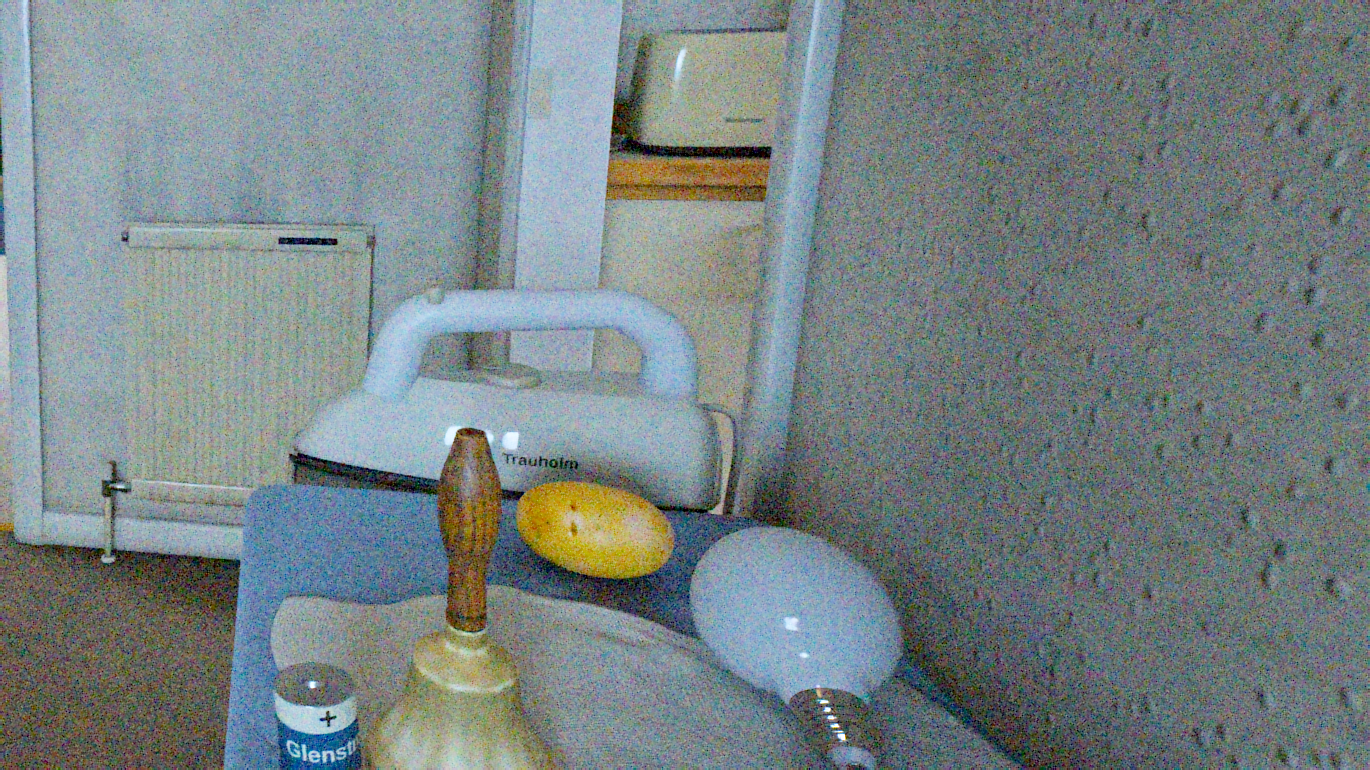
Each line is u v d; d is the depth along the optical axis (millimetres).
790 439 842
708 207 1850
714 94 1813
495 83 2069
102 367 2437
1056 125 589
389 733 525
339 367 2270
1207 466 523
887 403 716
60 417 2482
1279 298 499
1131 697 566
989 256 628
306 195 2267
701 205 1852
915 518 690
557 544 677
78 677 2064
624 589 674
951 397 656
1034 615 607
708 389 1911
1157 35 546
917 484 687
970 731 562
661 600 662
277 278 2253
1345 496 486
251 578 696
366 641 620
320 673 491
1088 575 576
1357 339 480
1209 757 542
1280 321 498
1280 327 498
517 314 821
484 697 494
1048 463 591
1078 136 577
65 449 2496
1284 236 498
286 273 2252
